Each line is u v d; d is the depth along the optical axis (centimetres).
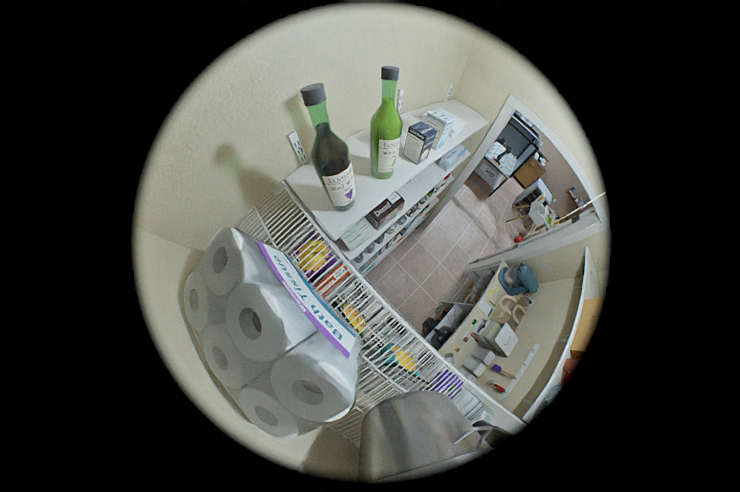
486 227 238.8
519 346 70.8
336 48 18.6
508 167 199.7
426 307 202.7
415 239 232.1
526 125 141.7
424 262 221.8
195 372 9.6
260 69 13.7
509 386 48.6
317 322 19.6
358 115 44.8
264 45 9.0
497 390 54.6
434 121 38.2
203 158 18.9
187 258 25.2
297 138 36.2
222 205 32.0
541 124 34.1
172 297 14.5
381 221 64.1
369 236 69.5
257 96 18.8
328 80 26.8
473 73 43.1
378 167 38.2
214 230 34.0
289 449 9.7
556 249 66.2
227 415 8.0
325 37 14.3
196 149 15.9
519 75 23.7
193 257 28.1
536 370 40.4
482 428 8.1
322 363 13.3
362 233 64.4
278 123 28.8
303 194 42.1
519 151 195.0
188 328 14.8
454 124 48.8
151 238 12.6
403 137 49.6
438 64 37.0
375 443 12.5
